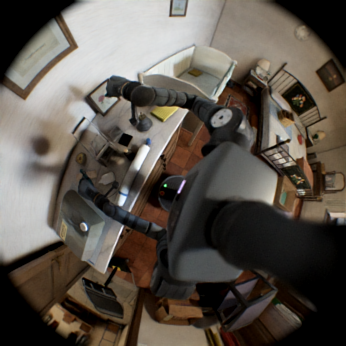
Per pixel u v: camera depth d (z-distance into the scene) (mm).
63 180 473
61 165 440
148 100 223
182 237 123
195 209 128
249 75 1306
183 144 1575
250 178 139
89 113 491
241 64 1298
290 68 623
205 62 1080
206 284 1308
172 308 646
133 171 489
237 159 140
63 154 429
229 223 87
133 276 1176
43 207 323
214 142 179
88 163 509
